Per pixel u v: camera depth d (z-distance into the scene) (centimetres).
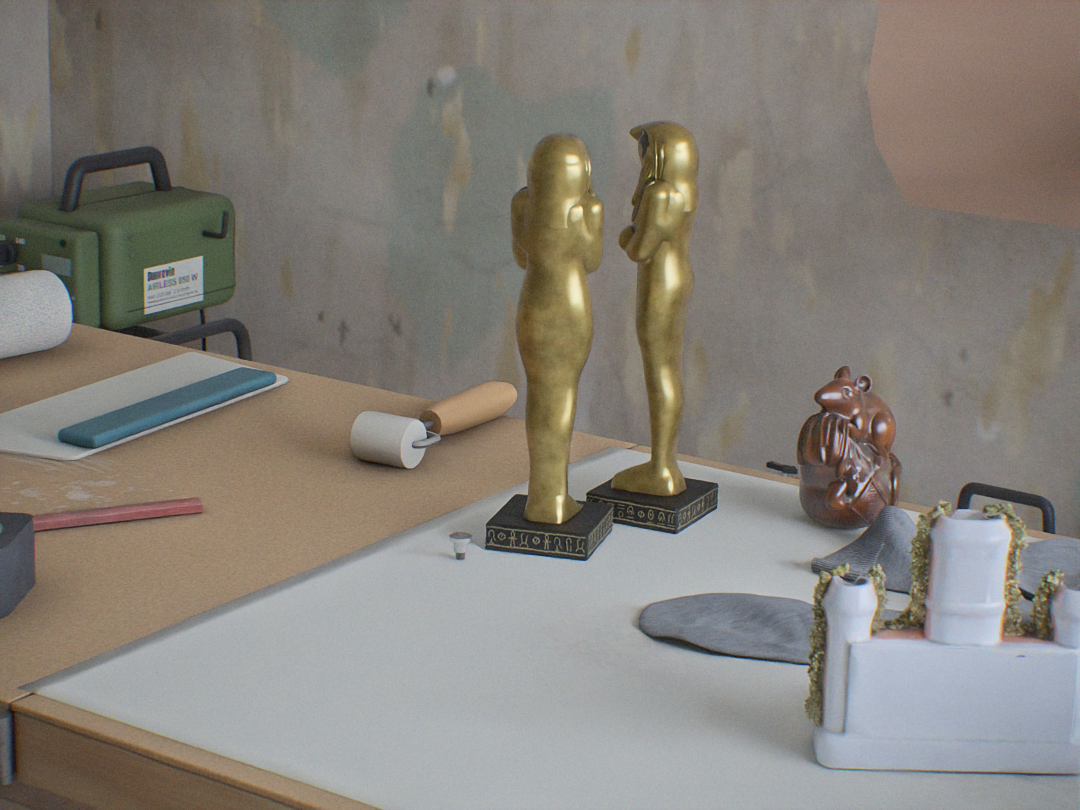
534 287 134.2
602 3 342.3
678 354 141.4
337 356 383.9
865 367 330.2
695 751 110.7
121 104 399.4
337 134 374.6
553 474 136.9
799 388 336.8
